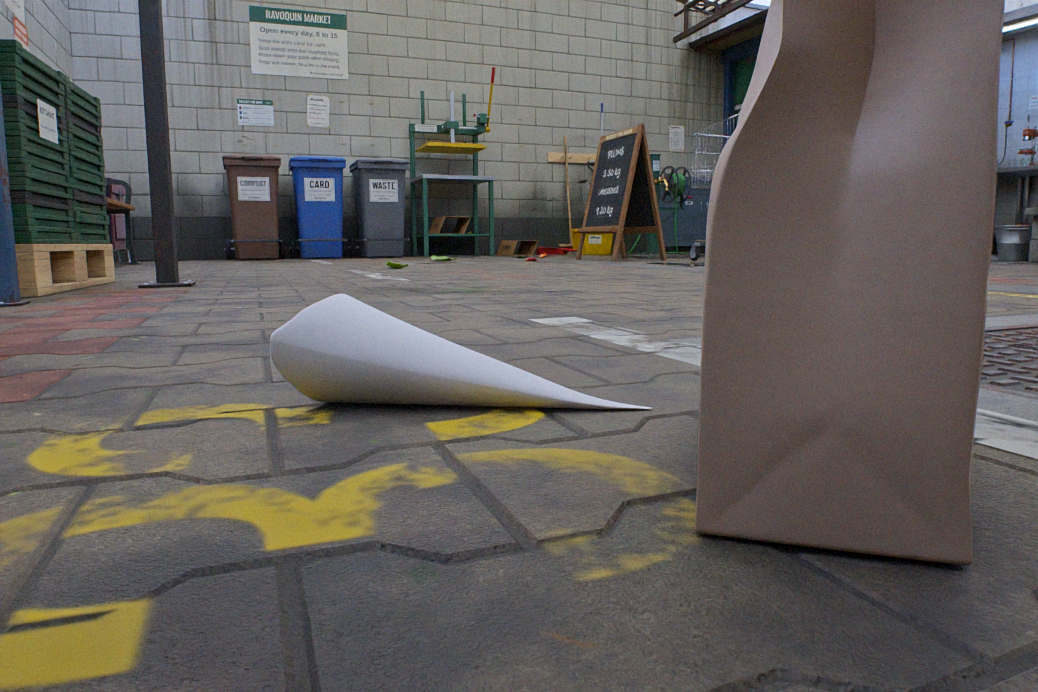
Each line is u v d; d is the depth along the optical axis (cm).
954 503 25.9
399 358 51.4
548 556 28.2
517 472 38.6
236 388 61.5
